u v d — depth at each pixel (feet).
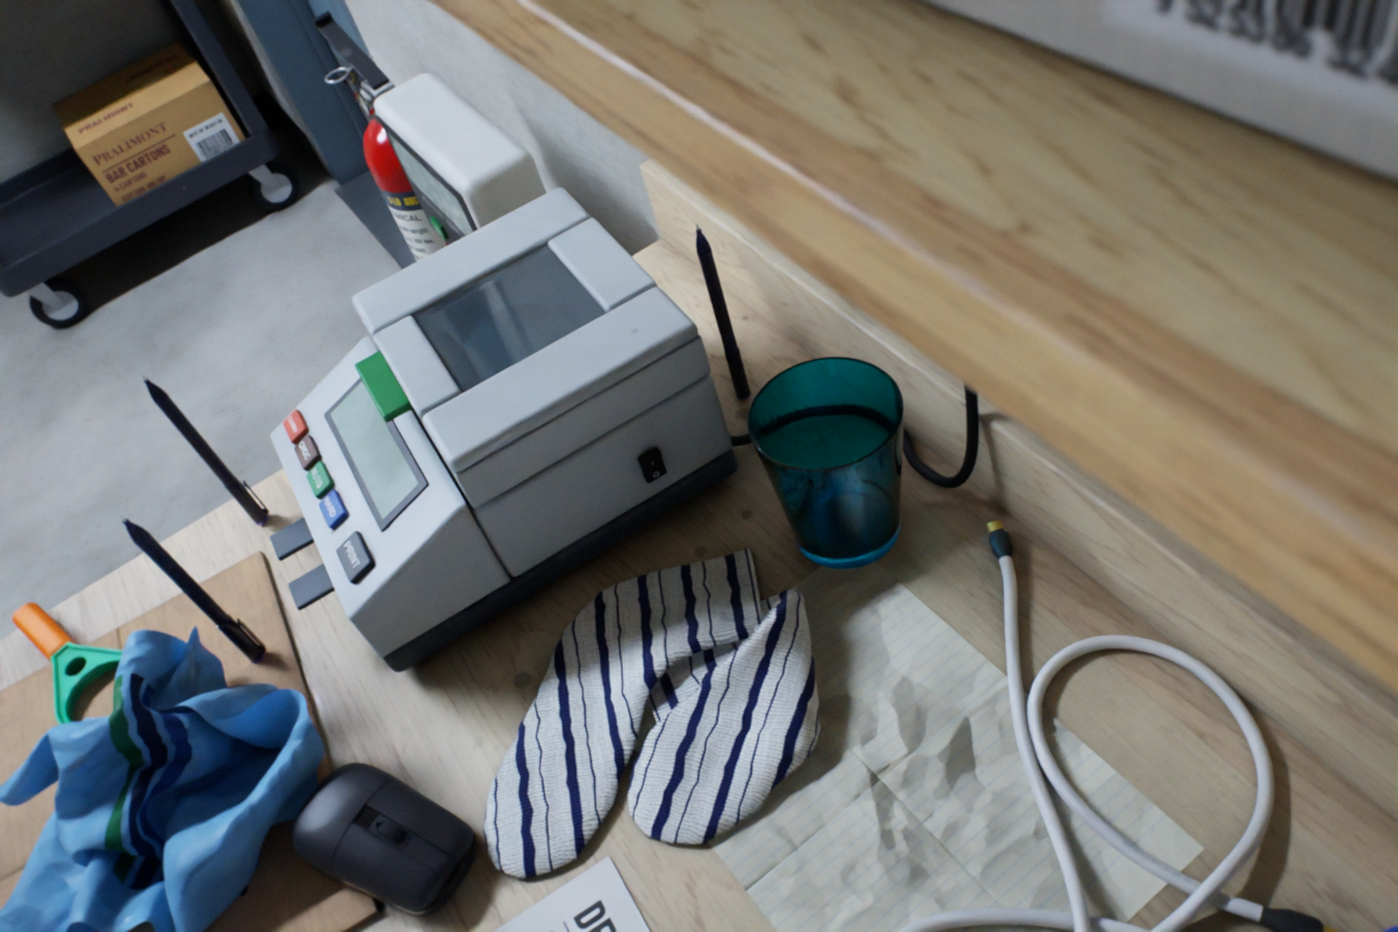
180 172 8.887
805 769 1.944
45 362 8.736
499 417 2.020
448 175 3.175
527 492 2.104
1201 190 0.461
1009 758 1.876
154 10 9.352
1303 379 0.388
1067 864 1.713
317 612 2.429
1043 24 0.530
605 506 2.232
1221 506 0.397
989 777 1.863
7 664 2.537
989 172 0.499
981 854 1.785
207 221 9.572
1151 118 0.498
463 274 2.326
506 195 3.156
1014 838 1.790
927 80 0.556
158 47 9.520
